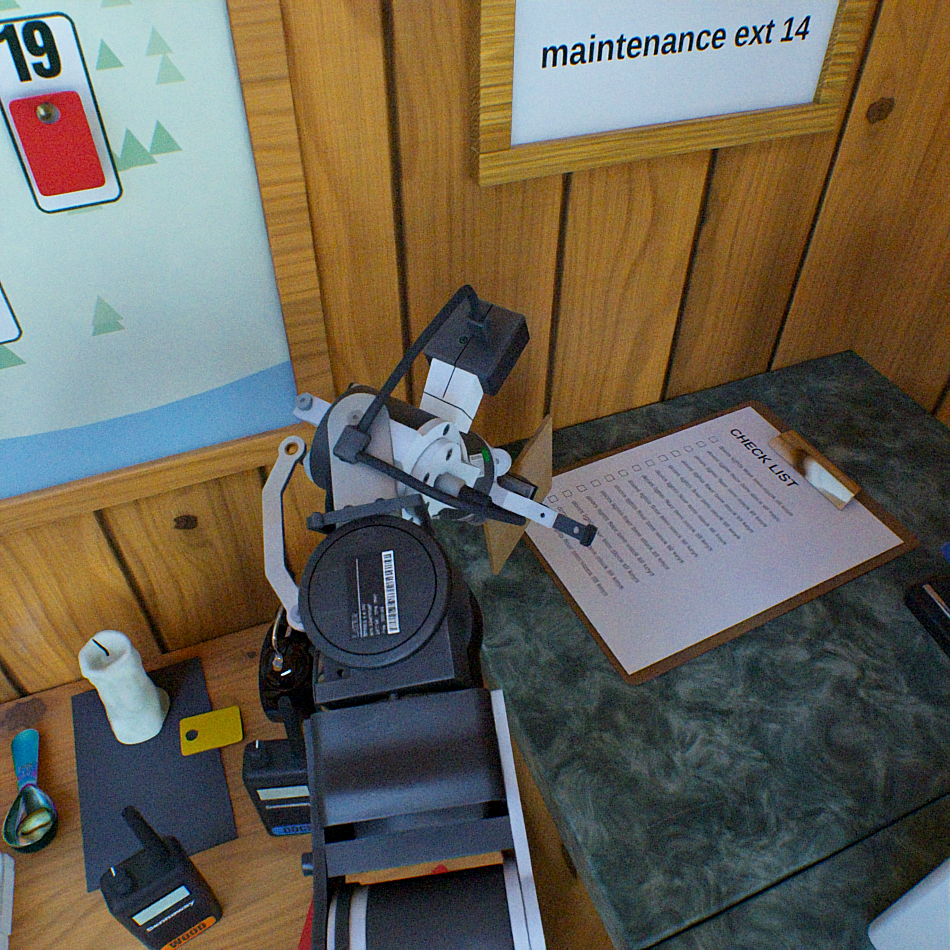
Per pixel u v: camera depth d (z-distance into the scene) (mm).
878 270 841
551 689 592
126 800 684
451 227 608
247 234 535
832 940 466
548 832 700
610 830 516
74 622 726
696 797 532
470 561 681
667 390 836
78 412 572
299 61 487
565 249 664
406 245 604
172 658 794
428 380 425
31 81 426
